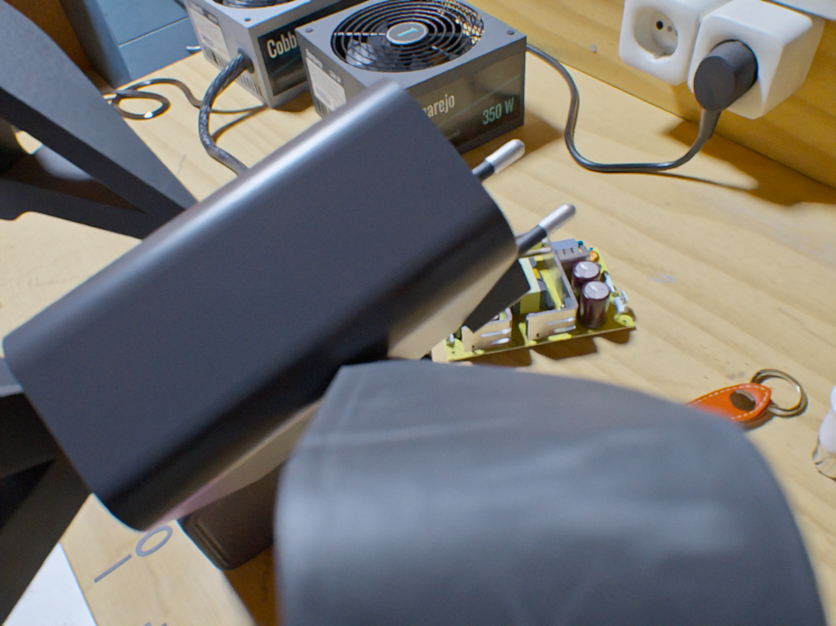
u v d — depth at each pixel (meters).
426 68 0.524
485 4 0.710
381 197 0.079
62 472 0.088
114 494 0.072
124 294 0.076
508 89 0.567
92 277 0.078
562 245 0.474
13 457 0.079
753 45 0.448
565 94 0.631
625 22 0.520
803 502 0.357
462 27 0.562
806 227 0.488
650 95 0.602
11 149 0.171
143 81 0.724
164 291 0.076
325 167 0.079
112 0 1.672
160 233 0.079
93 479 0.072
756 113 0.473
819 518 0.350
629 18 0.515
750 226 0.494
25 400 0.081
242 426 0.075
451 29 0.632
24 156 0.173
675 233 0.497
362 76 0.524
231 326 0.076
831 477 0.363
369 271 0.077
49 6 2.081
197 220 0.078
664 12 0.488
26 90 0.133
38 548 0.083
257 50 0.619
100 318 0.075
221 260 0.077
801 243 0.478
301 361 0.076
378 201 0.079
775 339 0.427
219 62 0.713
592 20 0.608
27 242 0.567
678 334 0.437
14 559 0.078
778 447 0.379
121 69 1.871
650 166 0.539
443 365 0.066
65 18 2.128
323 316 0.076
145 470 0.073
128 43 1.755
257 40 0.613
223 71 0.633
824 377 0.405
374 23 0.628
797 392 0.400
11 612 0.078
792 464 0.371
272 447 0.091
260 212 0.078
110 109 0.140
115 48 1.786
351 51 0.585
